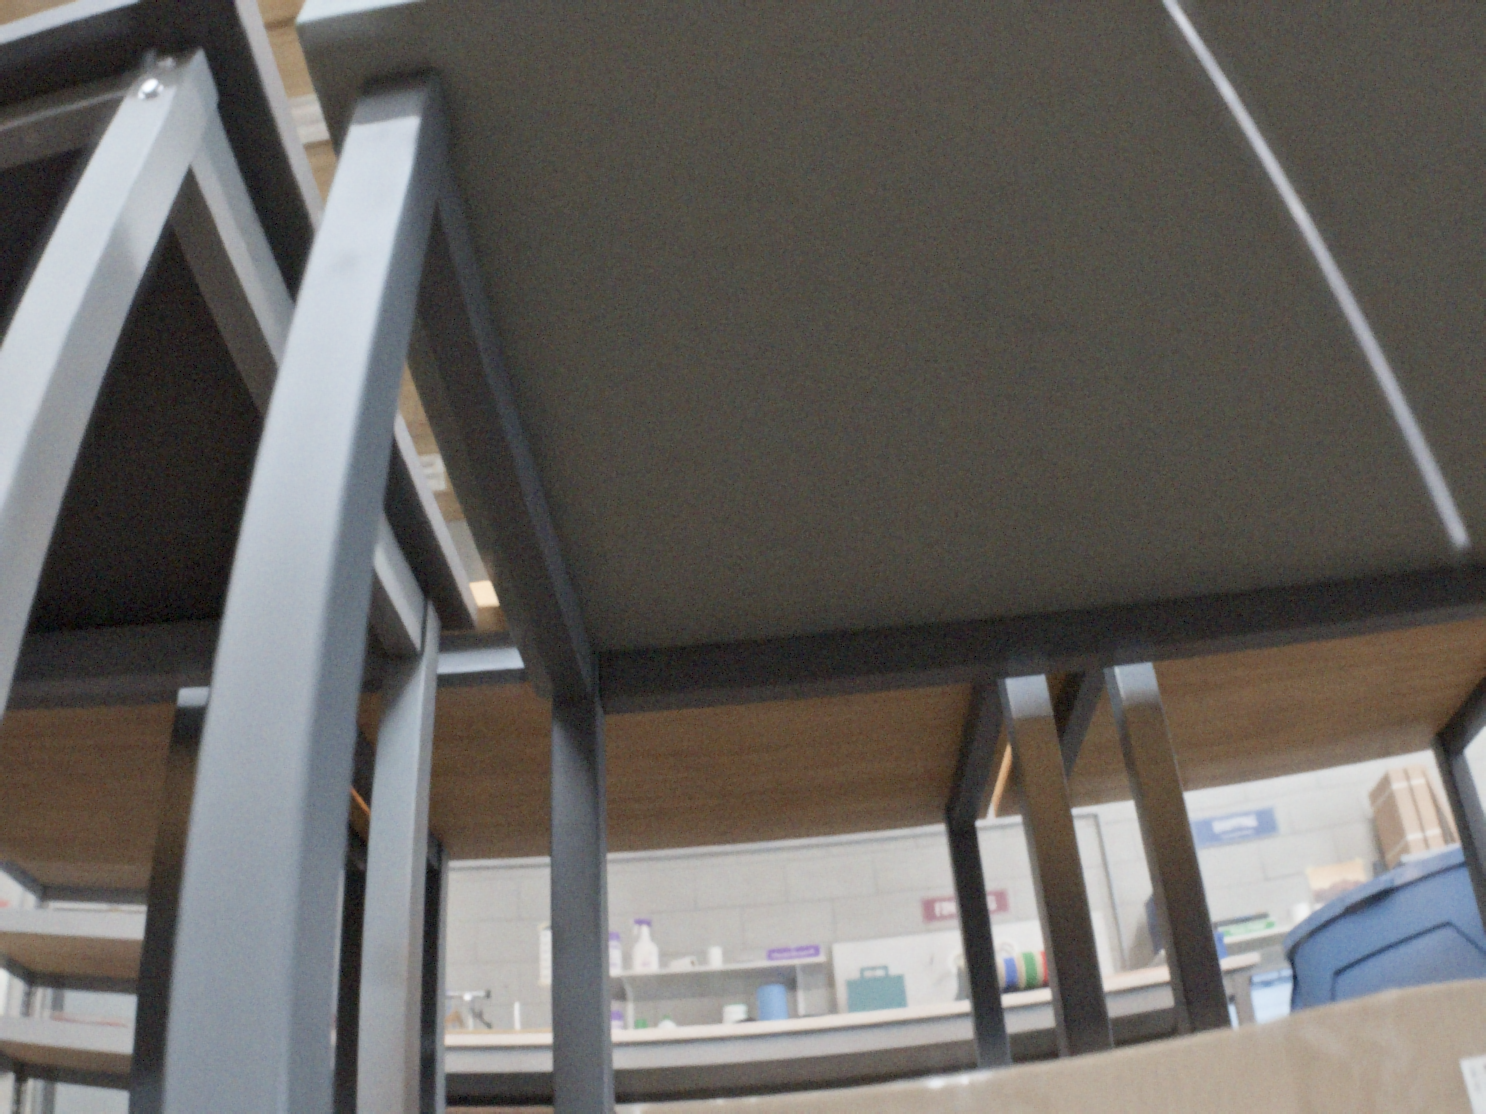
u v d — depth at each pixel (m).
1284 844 5.278
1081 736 1.406
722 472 0.851
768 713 1.388
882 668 1.007
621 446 0.821
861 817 1.652
